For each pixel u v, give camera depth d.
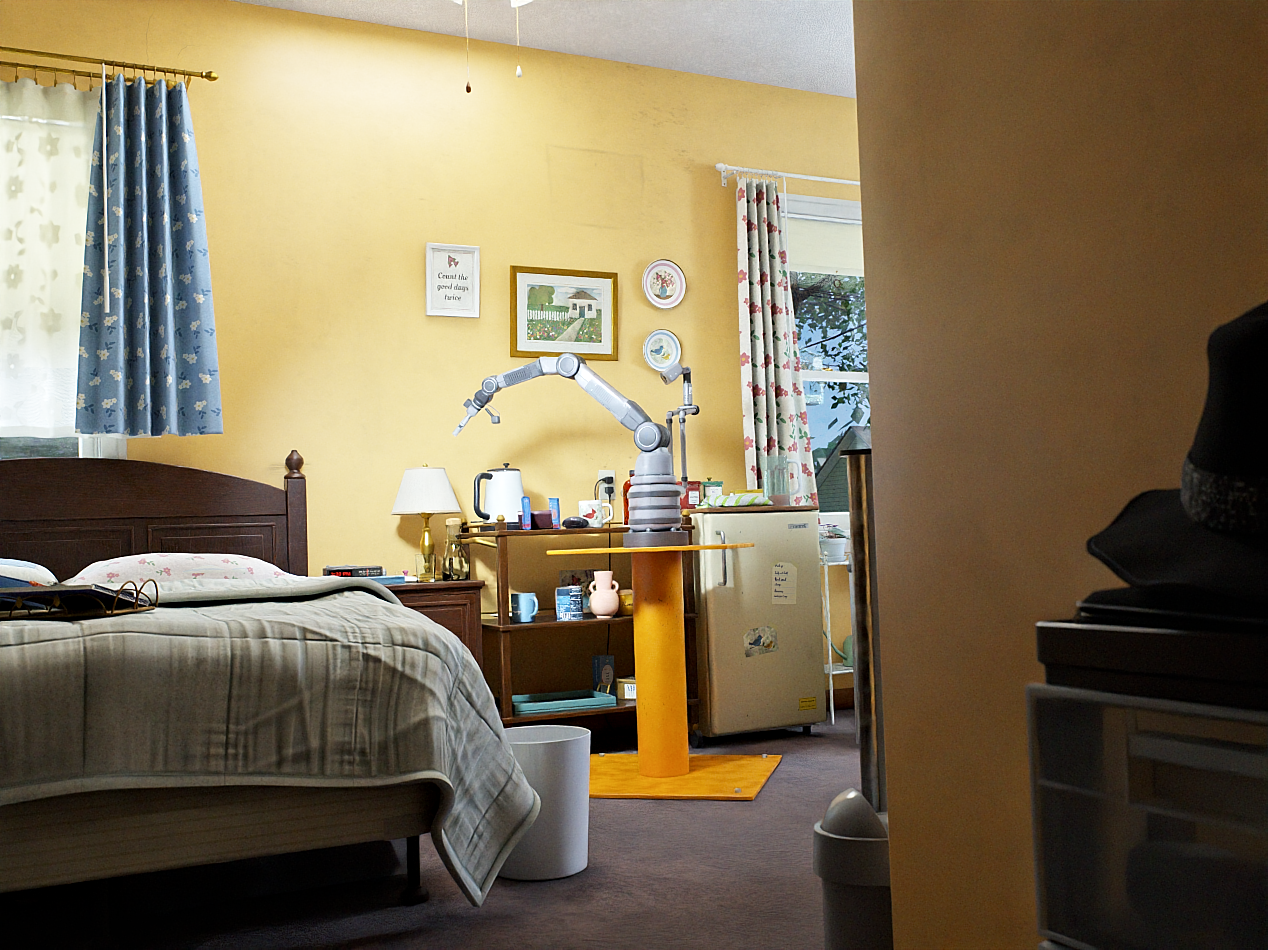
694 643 4.359
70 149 3.892
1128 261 1.309
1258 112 1.170
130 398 3.899
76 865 2.065
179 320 3.982
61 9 3.993
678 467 4.902
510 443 4.593
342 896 2.633
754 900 2.500
